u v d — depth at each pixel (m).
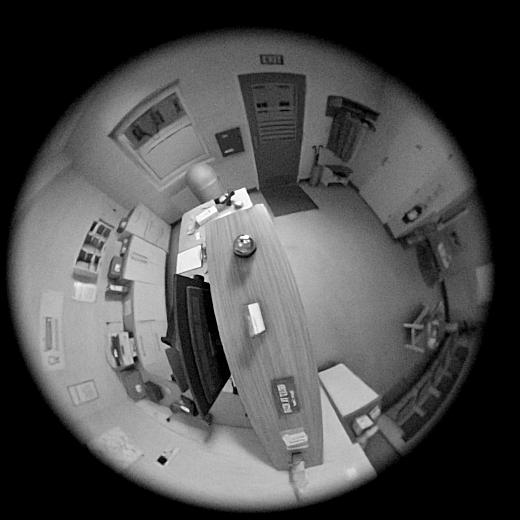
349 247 1.289
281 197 1.781
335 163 1.295
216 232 0.416
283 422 0.154
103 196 0.640
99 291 0.646
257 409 0.195
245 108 0.492
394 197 0.726
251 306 0.285
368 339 0.852
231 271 0.356
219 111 0.485
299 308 0.284
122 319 0.887
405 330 0.609
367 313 0.973
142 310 1.046
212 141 0.868
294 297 0.296
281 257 0.337
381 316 0.879
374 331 0.855
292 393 0.193
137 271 1.127
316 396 0.177
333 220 1.460
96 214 0.592
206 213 0.907
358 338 0.911
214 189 1.270
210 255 0.390
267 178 1.695
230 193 0.814
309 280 1.306
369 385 0.548
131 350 0.651
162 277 1.623
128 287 1.006
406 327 0.615
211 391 0.222
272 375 0.236
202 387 0.215
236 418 0.389
